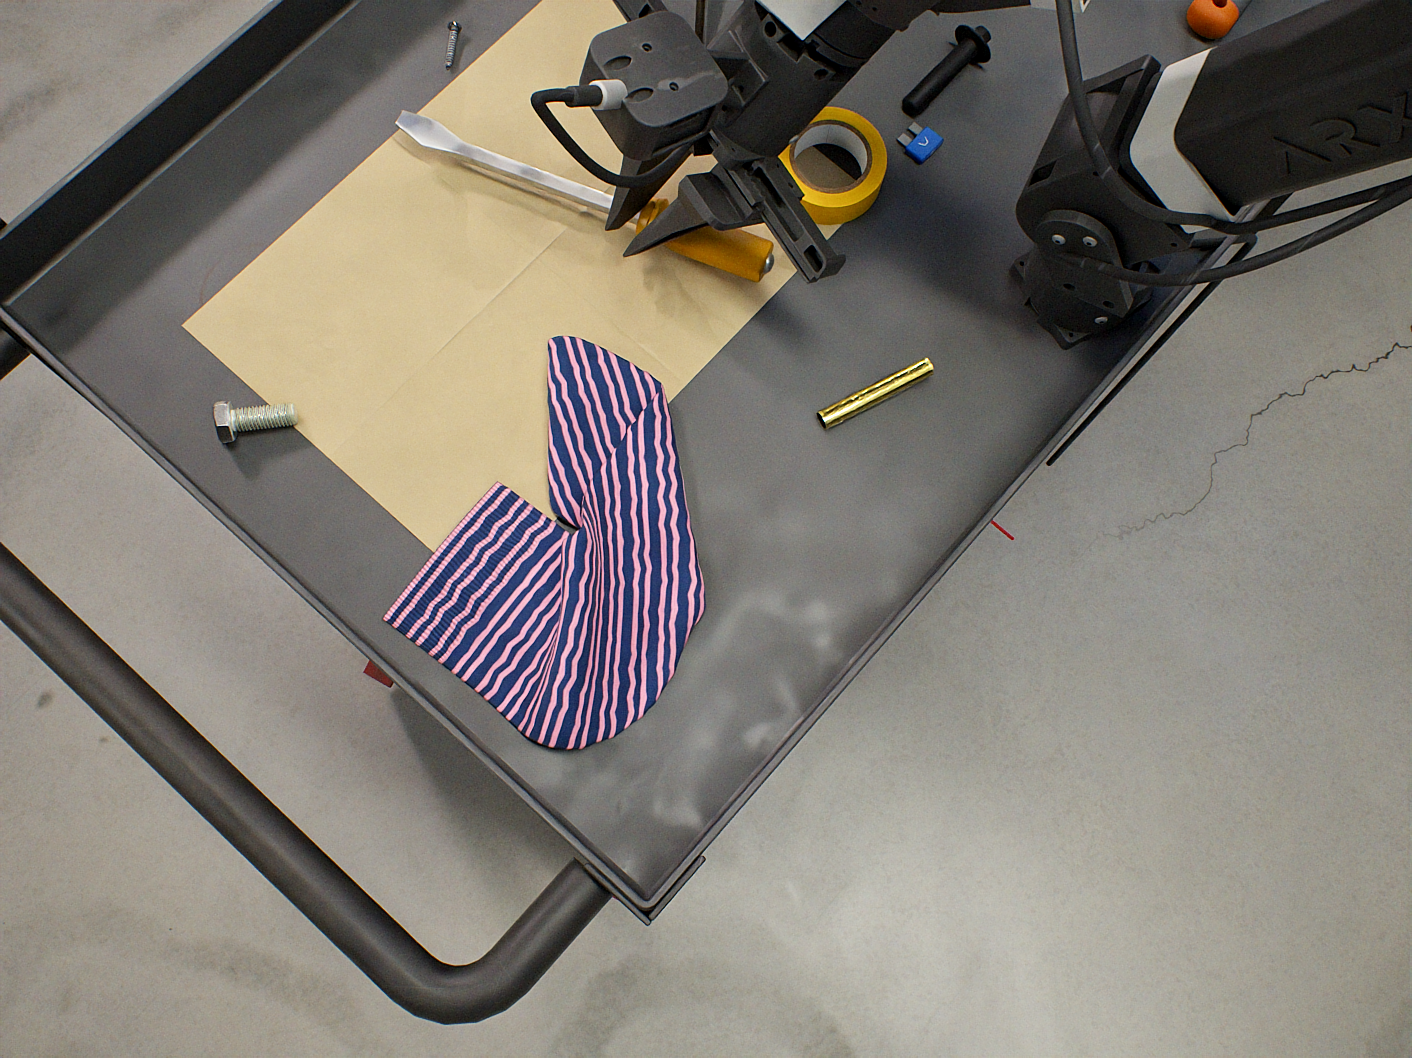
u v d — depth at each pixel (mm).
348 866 1437
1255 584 1567
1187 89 537
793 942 1437
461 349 680
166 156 698
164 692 1476
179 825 1440
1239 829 1491
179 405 667
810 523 666
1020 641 1536
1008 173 722
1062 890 1465
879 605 656
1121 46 746
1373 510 1597
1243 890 1474
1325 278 1675
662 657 638
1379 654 1551
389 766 1466
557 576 649
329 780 1459
